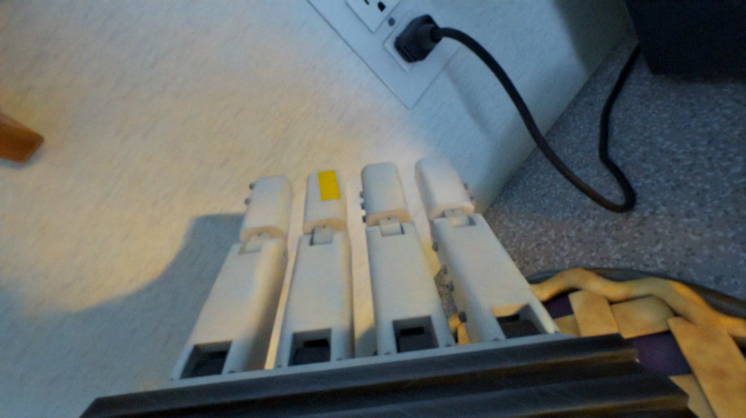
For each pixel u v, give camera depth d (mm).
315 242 102
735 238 200
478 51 210
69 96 204
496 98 319
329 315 73
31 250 218
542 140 227
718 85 257
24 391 239
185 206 245
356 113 273
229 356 67
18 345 230
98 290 239
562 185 303
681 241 217
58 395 248
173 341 269
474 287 76
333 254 92
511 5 298
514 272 78
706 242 208
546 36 321
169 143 230
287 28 237
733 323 149
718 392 140
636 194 253
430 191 114
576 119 334
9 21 186
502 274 78
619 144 286
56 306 232
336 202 113
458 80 299
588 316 188
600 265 243
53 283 228
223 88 233
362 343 342
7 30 186
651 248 227
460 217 104
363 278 320
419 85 281
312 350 69
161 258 249
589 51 346
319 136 267
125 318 251
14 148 184
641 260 227
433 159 126
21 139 184
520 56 316
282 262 102
